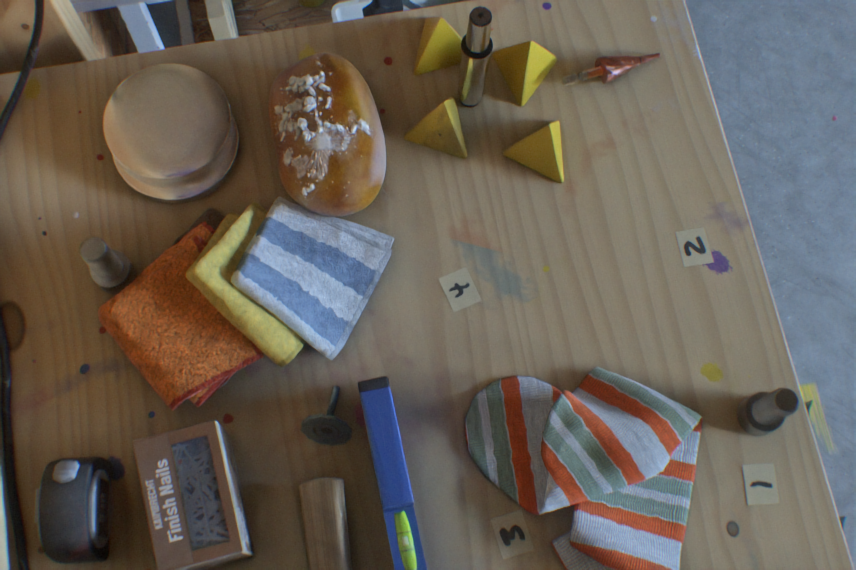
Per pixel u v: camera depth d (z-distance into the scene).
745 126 1.869
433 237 0.839
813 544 0.780
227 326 0.779
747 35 1.921
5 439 0.777
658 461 0.776
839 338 1.764
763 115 1.877
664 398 0.793
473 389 0.805
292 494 0.778
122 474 0.779
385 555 0.768
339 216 0.827
